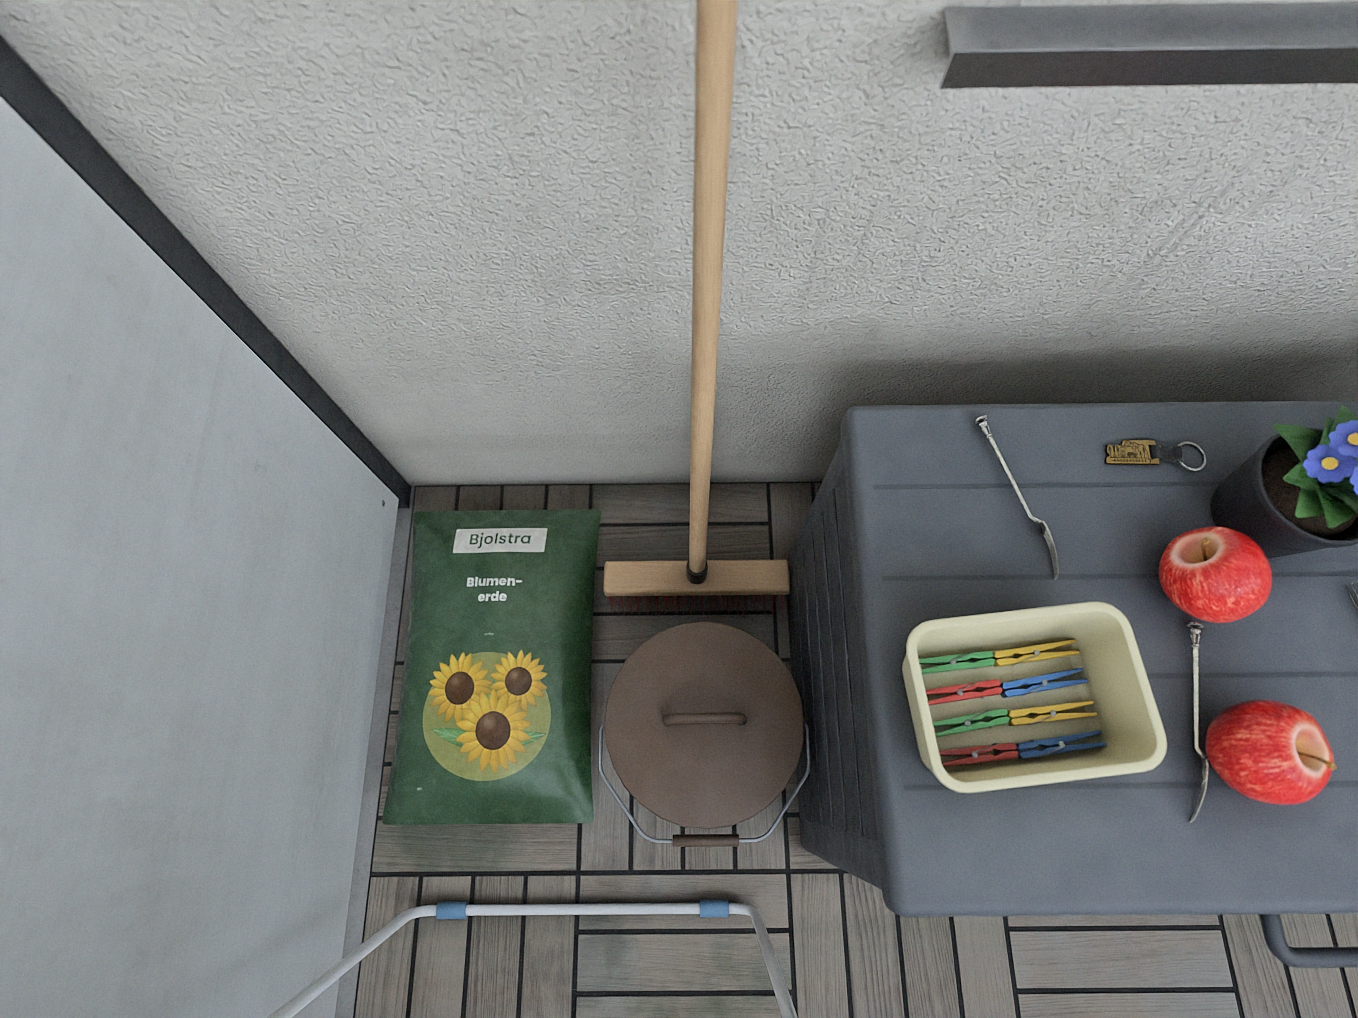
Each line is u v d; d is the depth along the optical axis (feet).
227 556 2.519
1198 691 2.144
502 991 3.449
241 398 2.609
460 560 3.773
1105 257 2.477
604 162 2.084
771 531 4.185
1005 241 2.400
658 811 2.945
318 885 3.123
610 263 2.486
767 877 3.598
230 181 2.138
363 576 3.595
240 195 2.189
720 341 2.927
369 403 3.377
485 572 3.725
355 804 3.483
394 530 3.990
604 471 4.125
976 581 2.256
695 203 1.794
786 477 4.225
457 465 4.033
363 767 3.574
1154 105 1.922
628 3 1.661
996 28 1.648
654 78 1.838
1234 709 1.988
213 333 2.455
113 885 2.002
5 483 1.694
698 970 3.470
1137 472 2.370
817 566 3.061
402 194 2.190
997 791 2.060
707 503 3.083
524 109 1.919
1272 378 3.228
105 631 1.983
